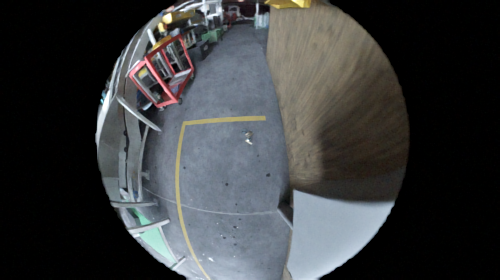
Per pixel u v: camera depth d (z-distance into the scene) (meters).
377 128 0.104
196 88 1.134
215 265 0.334
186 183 0.724
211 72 1.263
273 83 1.138
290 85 0.655
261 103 1.023
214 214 0.641
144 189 0.619
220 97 1.056
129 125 0.469
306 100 0.476
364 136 0.154
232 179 0.760
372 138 0.124
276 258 0.427
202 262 0.325
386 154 0.070
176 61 1.082
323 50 0.227
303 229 0.188
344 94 0.213
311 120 0.452
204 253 0.419
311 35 0.239
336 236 0.065
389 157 0.058
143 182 0.650
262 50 1.591
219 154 0.831
